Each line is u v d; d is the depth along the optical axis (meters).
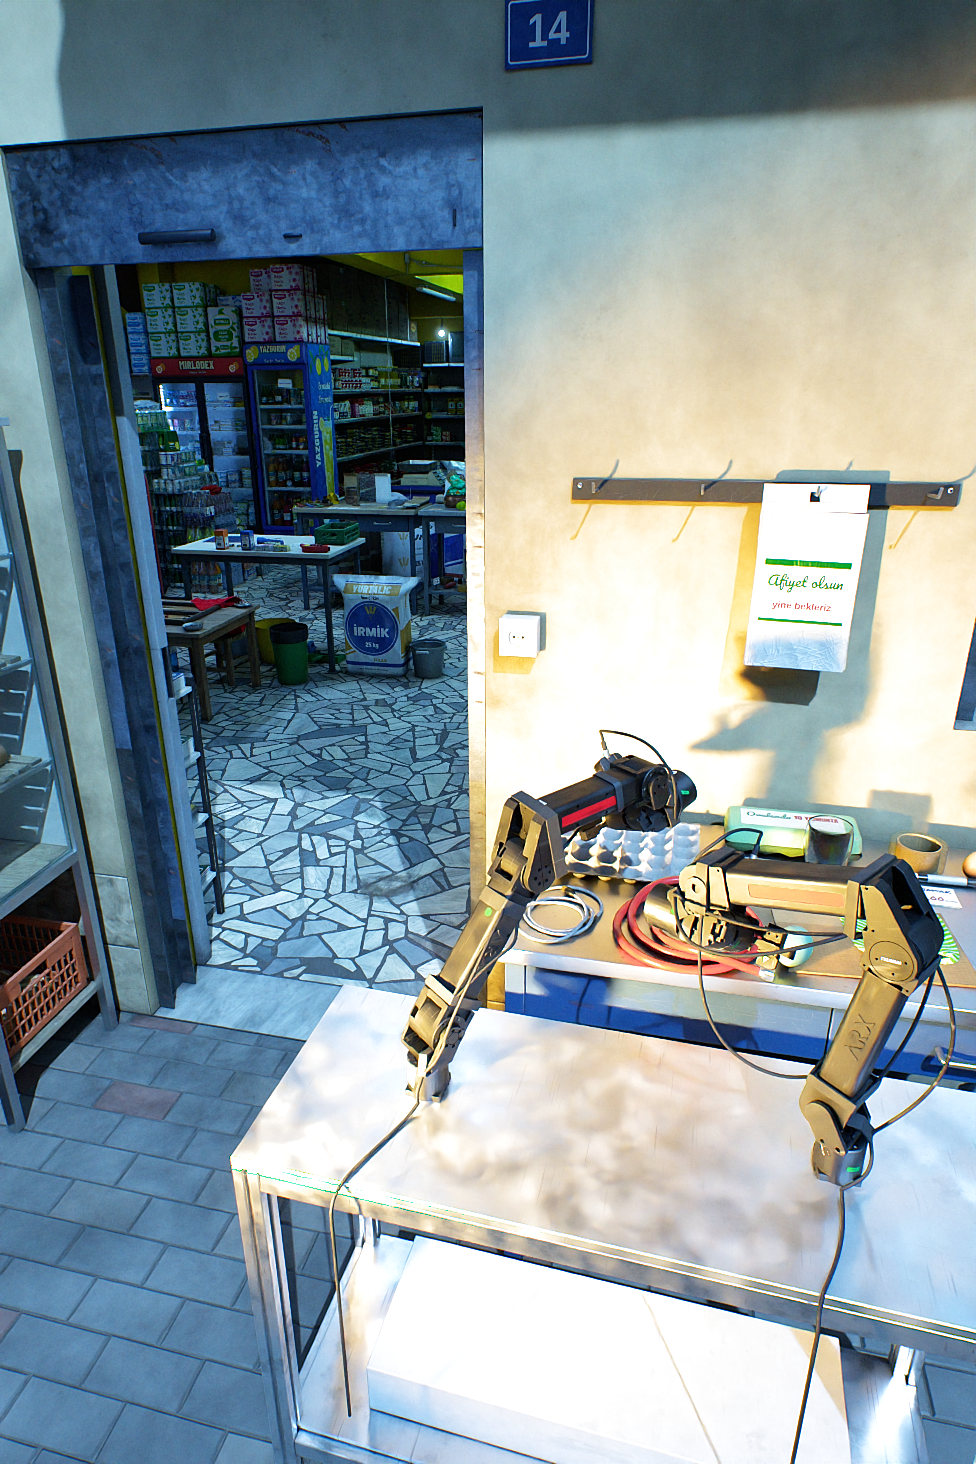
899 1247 1.063
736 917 1.232
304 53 1.597
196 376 9.215
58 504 2.044
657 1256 1.056
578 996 1.532
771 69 1.448
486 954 1.270
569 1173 1.168
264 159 1.685
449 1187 1.149
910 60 1.402
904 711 1.765
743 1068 1.344
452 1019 1.219
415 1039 1.312
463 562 7.617
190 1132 2.167
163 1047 2.448
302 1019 2.551
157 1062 2.394
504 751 2.003
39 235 1.839
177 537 7.916
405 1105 1.281
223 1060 2.399
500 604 1.882
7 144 1.778
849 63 1.421
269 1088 2.301
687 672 1.840
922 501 1.616
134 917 2.453
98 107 1.713
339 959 2.818
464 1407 1.371
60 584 2.120
